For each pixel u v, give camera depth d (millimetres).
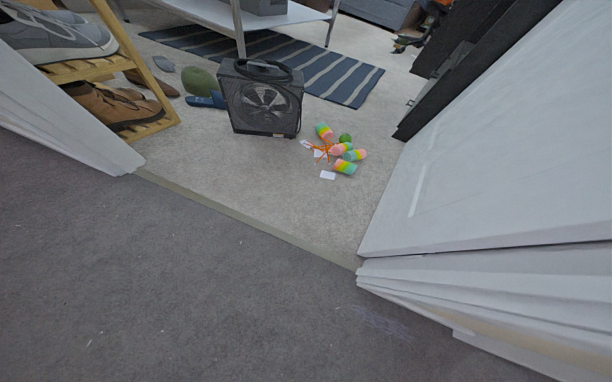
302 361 447
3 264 437
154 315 440
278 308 498
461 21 1371
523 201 230
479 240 258
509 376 517
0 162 564
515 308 200
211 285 496
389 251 459
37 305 410
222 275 514
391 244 451
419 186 533
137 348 404
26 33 406
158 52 1087
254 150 803
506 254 245
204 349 425
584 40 317
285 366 436
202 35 1312
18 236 472
